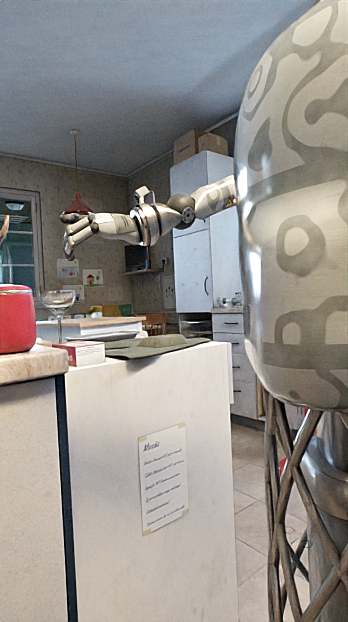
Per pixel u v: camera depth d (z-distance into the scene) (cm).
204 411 102.7
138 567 88.5
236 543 169.3
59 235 477.8
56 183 476.4
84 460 80.4
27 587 64.1
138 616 88.2
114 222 60.5
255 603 135.5
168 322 473.5
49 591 66.5
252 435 299.5
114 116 368.0
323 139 27.6
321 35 28.1
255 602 135.9
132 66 291.1
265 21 251.1
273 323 28.9
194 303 356.4
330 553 29.0
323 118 27.5
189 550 98.5
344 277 26.1
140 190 70.0
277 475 37.2
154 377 92.3
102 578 82.5
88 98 332.6
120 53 274.9
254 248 31.7
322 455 38.1
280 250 28.2
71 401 78.8
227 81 319.3
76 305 490.8
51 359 65.7
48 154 449.6
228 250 352.7
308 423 30.0
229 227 354.1
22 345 66.0
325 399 27.4
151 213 62.0
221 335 328.9
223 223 349.1
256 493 211.2
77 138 411.5
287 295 27.8
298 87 28.9
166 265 479.6
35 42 257.9
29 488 64.6
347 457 34.0
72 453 78.7
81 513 79.7
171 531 94.8
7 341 64.4
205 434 102.8
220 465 106.3
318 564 36.9
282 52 30.7
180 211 64.3
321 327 26.6
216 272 342.1
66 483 68.8
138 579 88.4
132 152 460.3
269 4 236.5
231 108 366.1
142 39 261.5
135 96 334.3
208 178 337.9
